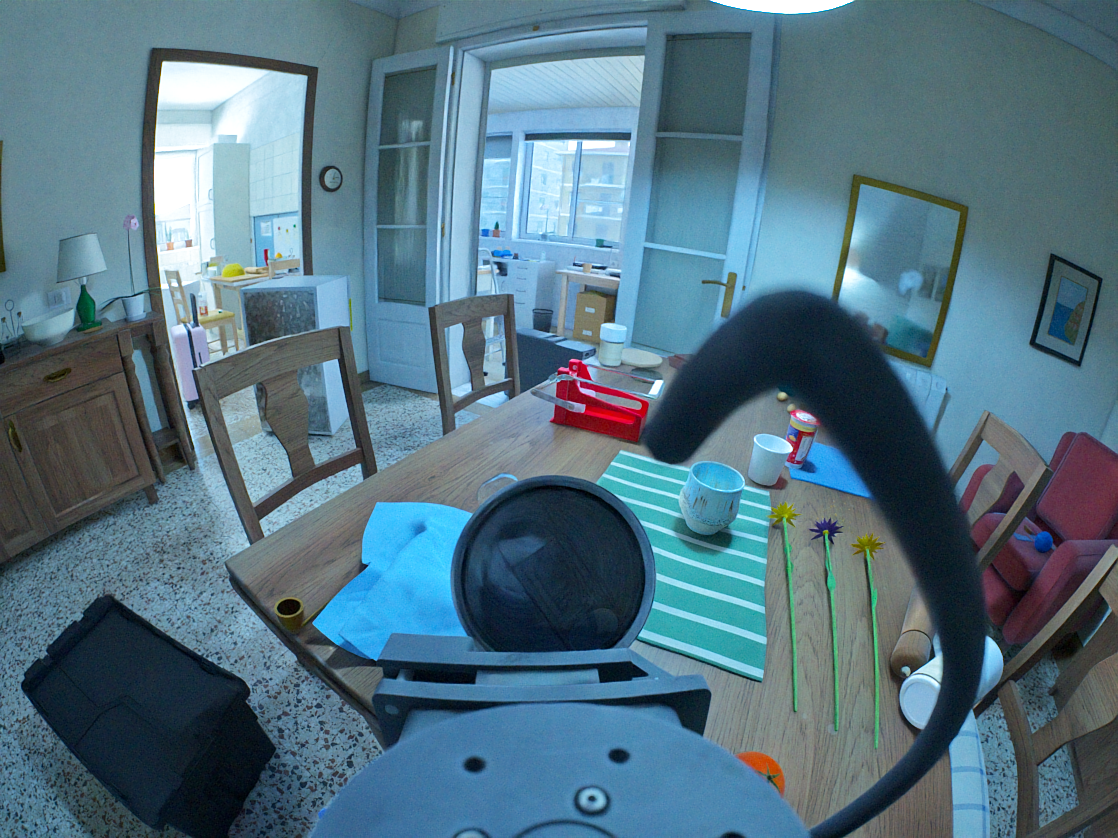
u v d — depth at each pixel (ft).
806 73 4.546
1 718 1.214
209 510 5.063
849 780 0.901
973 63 3.180
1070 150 2.802
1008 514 2.262
